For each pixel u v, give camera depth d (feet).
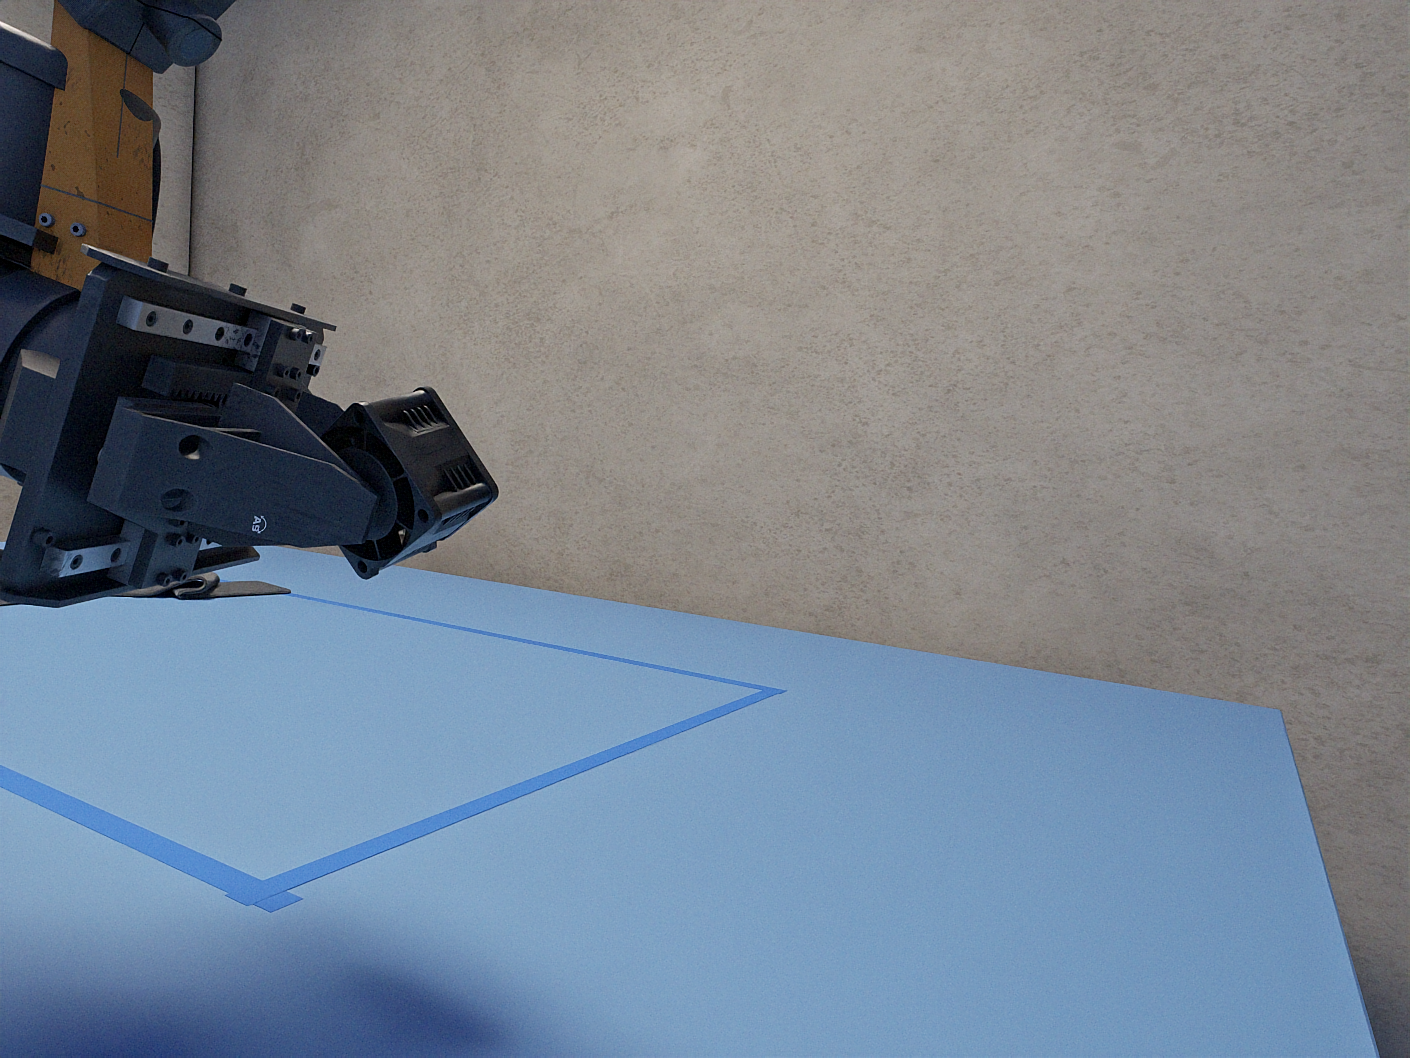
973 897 1.260
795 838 1.419
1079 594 3.431
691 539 4.265
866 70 3.787
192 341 0.839
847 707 2.273
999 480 3.565
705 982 1.000
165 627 2.604
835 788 1.665
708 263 4.182
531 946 1.047
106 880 1.125
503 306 4.797
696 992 0.979
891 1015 0.964
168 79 5.882
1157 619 3.303
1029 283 3.490
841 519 3.894
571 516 4.611
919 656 3.036
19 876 1.119
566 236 4.580
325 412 0.963
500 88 4.768
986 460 3.588
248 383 0.906
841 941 1.111
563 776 1.617
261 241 5.775
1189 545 3.246
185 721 1.769
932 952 1.102
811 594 3.972
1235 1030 0.984
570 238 4.568
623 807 1.494
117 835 1.250
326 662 2.332
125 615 2.729
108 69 0.852
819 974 1.033
